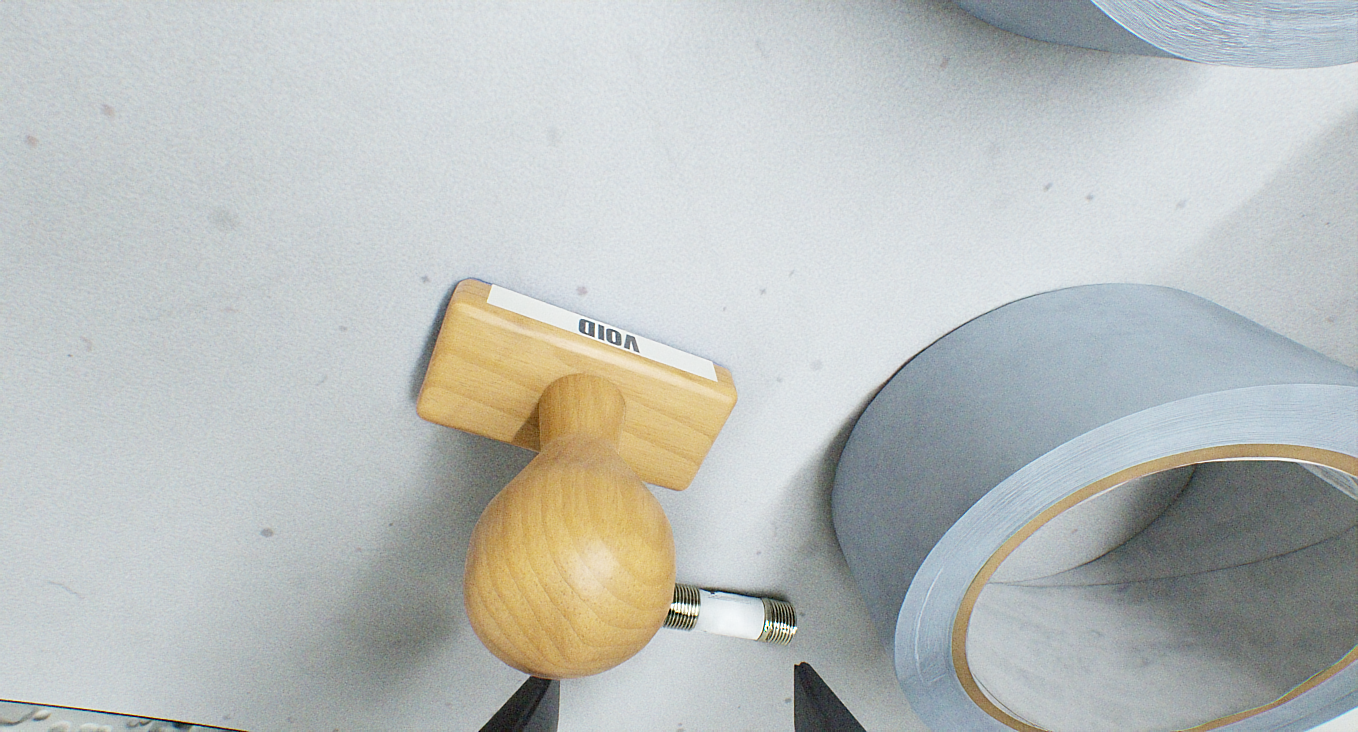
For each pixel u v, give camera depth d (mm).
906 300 160
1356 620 161
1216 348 136
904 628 148
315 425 160
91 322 144
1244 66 97
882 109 138
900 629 148
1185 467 194
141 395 153
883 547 153
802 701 125
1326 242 164
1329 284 169
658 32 127
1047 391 137
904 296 159
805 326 161
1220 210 157
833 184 145
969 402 146
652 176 140
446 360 137
